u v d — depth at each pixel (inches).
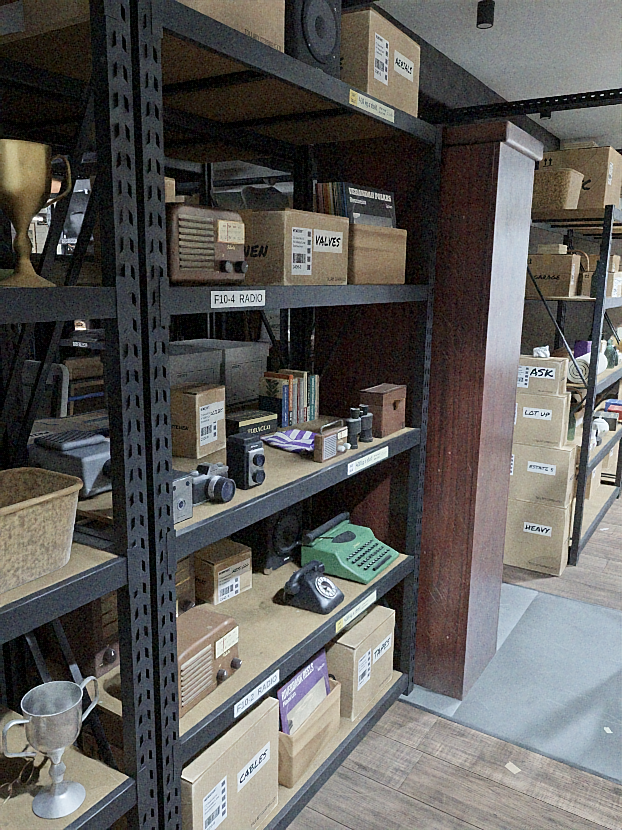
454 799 89.64
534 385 154.19
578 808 88.46
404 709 108.06
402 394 100.25
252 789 77.52
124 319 50.95
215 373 110.18
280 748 85.16
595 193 165.17
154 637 58.93
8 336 71.24
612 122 233.86
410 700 110.37
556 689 113.97
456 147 96.25
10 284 46.49
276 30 65.23
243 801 76.07
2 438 63.78
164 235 53.43
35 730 52.64
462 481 104.09
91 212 55.74
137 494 54.43
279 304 67.65
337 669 98.64
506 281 102.77
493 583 117.56
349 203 85.78
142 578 56.09
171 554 58.59
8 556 47.64
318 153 108.16
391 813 87.13
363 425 92.02
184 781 67.69
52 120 89.91
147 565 56.39
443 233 99.31
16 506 46.95
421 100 165.49
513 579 155.30
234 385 115.34
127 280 50.84
